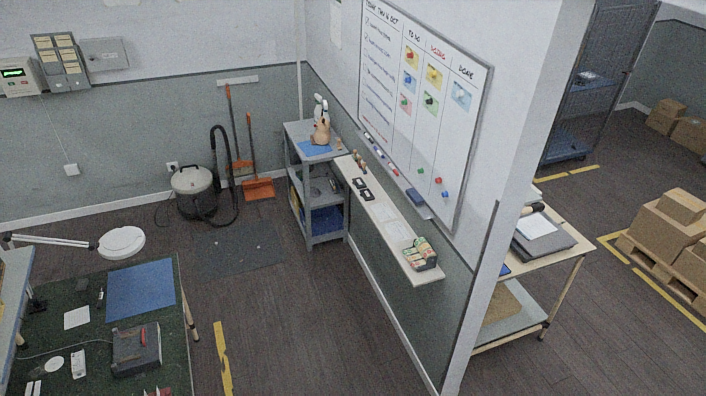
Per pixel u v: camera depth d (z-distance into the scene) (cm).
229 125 364.4
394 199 245.8
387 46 210.9
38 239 181.5
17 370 177.6
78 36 286.4
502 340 262.6
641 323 298.3
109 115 323.0
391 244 221.9
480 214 169.4
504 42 137.2
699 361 277.1
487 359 272.4
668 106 498.8
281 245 342.7
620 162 457.7
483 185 163.5
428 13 174.0
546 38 121.3
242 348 271.8
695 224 314.6
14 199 332.7
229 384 253.2
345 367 264.6
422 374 258.4
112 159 343.4
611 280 328.0
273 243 344.0
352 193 315.9
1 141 305.6
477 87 152.4
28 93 284.6
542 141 145.1
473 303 193.7
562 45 123.2
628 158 464.5
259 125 375.0
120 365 175.3
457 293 199.9
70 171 333.4
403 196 233.4
